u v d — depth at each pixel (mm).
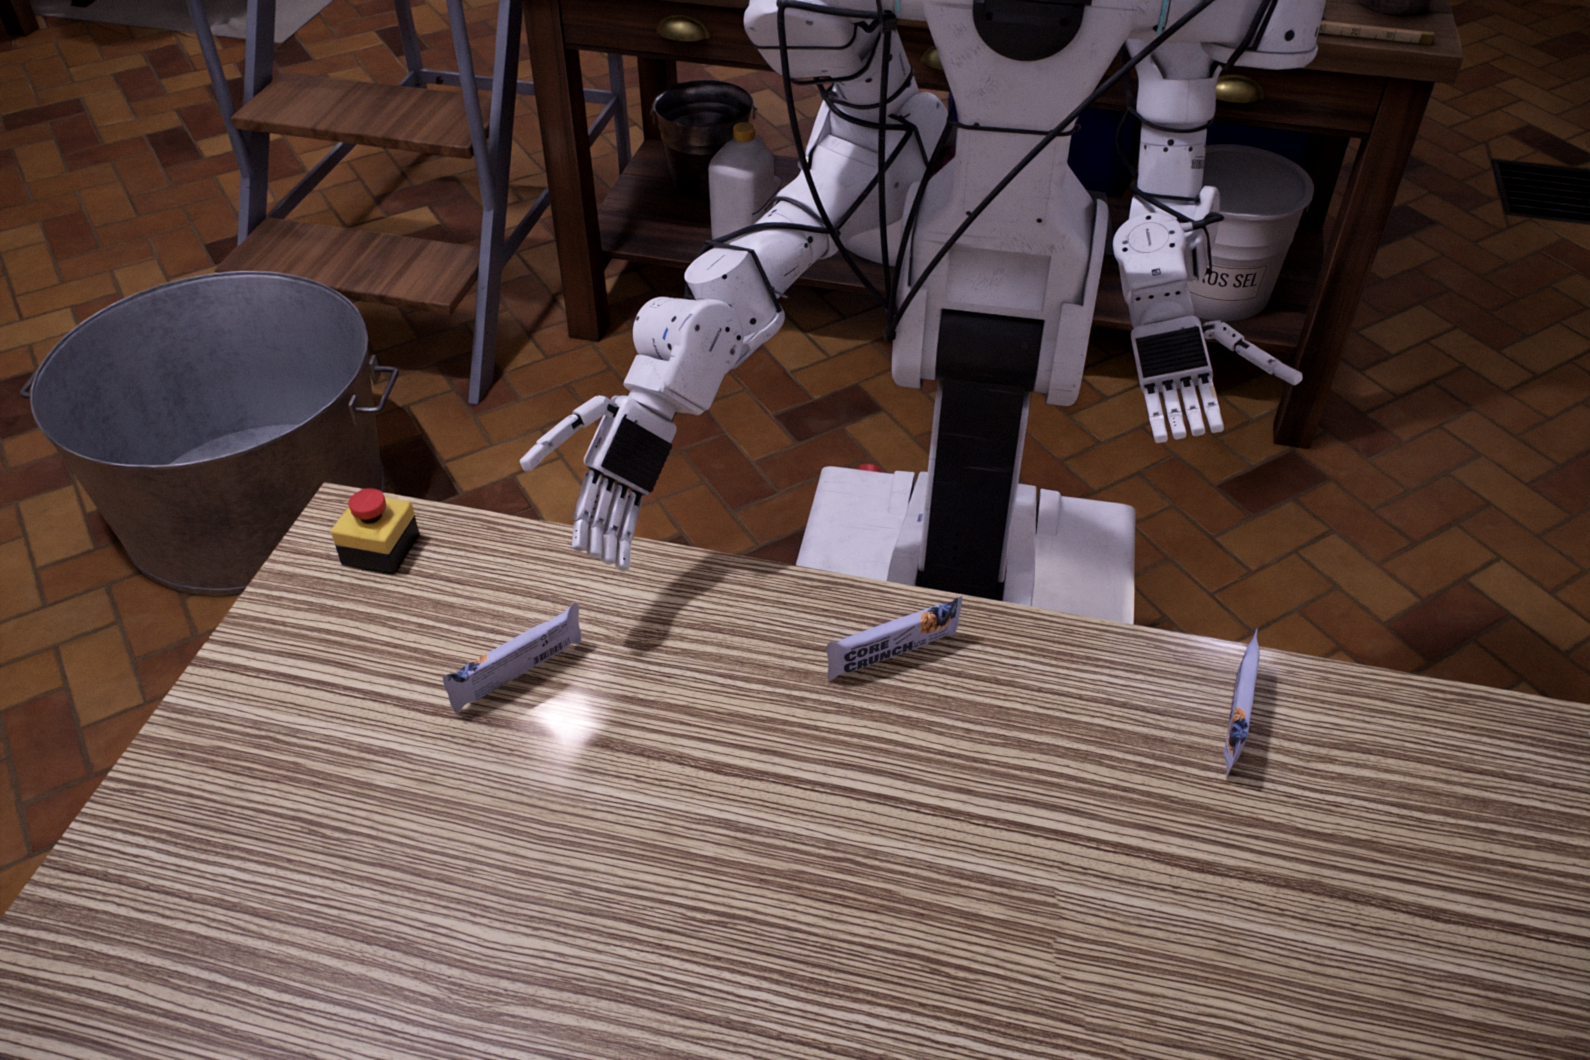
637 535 2653
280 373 2809
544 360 3062
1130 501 2730
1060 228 1417
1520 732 1393
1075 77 1281
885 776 1350
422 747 1373
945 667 1452
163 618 2489
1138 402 2962
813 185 1389
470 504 2715
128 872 1267
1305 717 1406
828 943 1218
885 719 1401
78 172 3659
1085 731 1391
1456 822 1314
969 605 1518
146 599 2524
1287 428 2825
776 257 1478
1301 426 2813
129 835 1296
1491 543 2647
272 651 1464
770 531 2663
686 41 2563
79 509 2700
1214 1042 1153
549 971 1197
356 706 1411
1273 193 2712
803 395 2974
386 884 1259
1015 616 1506
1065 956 1210
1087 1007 1175
